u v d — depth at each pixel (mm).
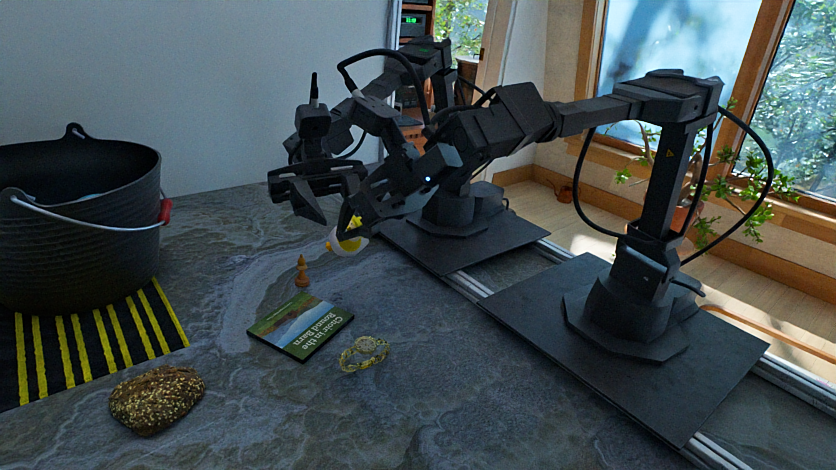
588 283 949
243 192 1279
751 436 680
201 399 651
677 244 720
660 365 747
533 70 3260
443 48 848
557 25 3086
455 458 604
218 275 920
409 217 1129
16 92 929
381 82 834
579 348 766
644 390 694
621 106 535
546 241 1114
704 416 659
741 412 721
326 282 932
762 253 2686
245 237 1062
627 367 735
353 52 1358
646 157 2477
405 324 837
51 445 570
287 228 1118
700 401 684
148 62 1048
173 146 1158
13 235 655
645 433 668
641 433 667
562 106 515
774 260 2650
